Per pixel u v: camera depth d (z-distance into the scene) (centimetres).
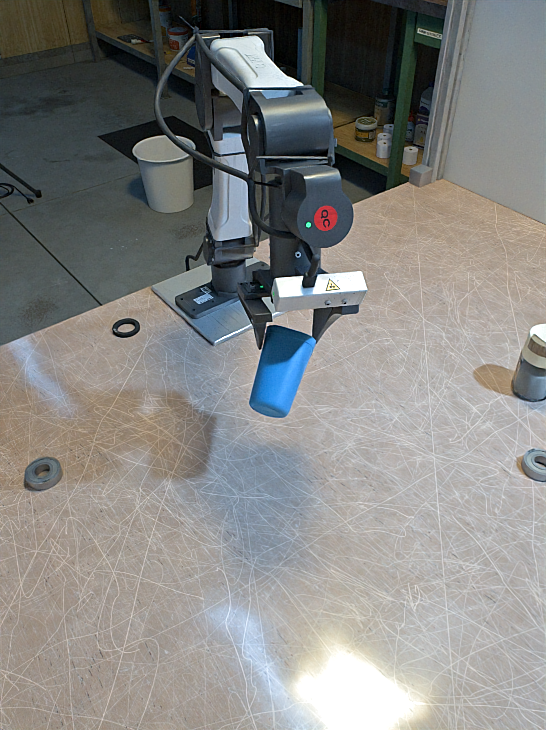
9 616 72.0
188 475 86.6
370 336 108.5
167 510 82.4
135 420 94.4
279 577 75.2
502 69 129.4
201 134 361.9
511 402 96.4
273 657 68.3
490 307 114.3
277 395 74.8
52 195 308.5
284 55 391.8
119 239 277.4
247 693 65.6
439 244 130.5
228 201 97.0
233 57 73.5
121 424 93.8
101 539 79.3
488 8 126.5
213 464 88.0
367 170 325.9
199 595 73.6
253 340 108.0
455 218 138.4
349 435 91.7
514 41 125.0
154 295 118.1
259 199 303.7
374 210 141.5
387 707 64.5
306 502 83.1
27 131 367.7
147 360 104.4
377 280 121.1
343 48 351.6
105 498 83.9
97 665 67.9
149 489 84.9
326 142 64.1
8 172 291.8
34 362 104.3
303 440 91.1
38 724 63.7
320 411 95.4
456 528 80.0
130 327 111.0
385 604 72.6
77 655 68.7
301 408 95.9
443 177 152.5
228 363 103.7
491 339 107.6
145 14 473.1
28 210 297.5
